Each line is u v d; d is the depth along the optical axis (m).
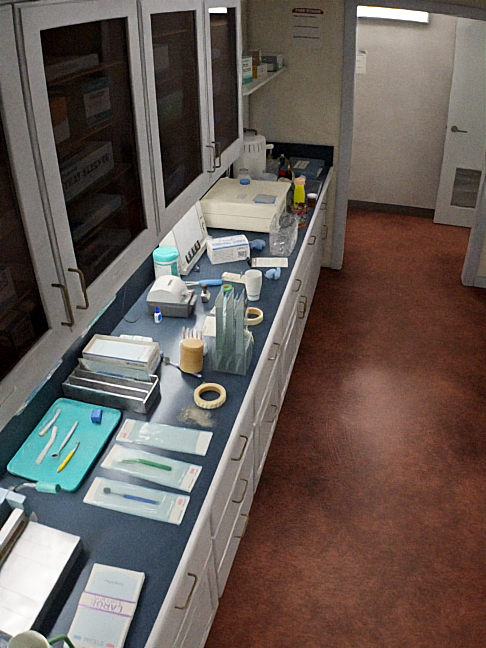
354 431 2.700
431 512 2.232
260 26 3.294
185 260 2.407
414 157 4.759
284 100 3.552
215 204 2.715
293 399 2.925
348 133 3.547
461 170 4.586
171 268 2.240
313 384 3.027
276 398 2.497
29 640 0.920
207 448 1.524
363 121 4.708
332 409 2.847
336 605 1.878
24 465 1.455
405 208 5.067
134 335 2.012
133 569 1.182
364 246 4.516
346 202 3.857
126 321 2.093
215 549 1.607
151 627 1.049
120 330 2.041
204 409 1.664
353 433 2.688
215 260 2.473
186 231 2.423
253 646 1.742
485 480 2.357
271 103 3.589
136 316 2.122
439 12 2.900
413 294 3.835
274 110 3.613
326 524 2.221
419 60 4.238
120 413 1.622
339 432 2.699
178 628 1.269
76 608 1.081
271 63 3.130
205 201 2.726
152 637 1.027
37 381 1.100
